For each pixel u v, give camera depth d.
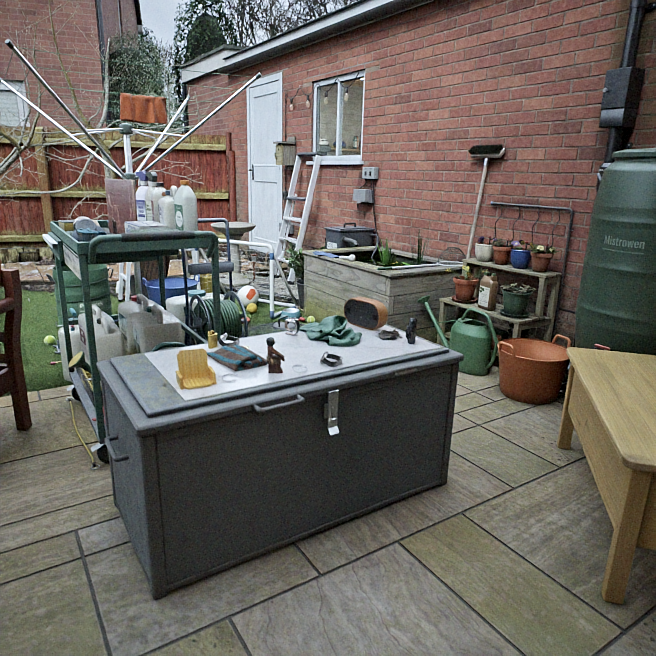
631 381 1.913
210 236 1.989
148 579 1.516
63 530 1.760
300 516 1.700
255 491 1.575
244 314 2.884
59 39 7.363
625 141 2.818
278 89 5.872
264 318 4.362
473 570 1.626
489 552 1.704
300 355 1.798
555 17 3.053
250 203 6.854
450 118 3.824
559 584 1.585
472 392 2.975
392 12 4.147
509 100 3.389
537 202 3.314
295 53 5.460
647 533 1.441
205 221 2.932
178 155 7.061
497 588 1.558
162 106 3.254
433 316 3.501
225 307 2.907
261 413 1.510
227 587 1.536
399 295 3.508
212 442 1.451
